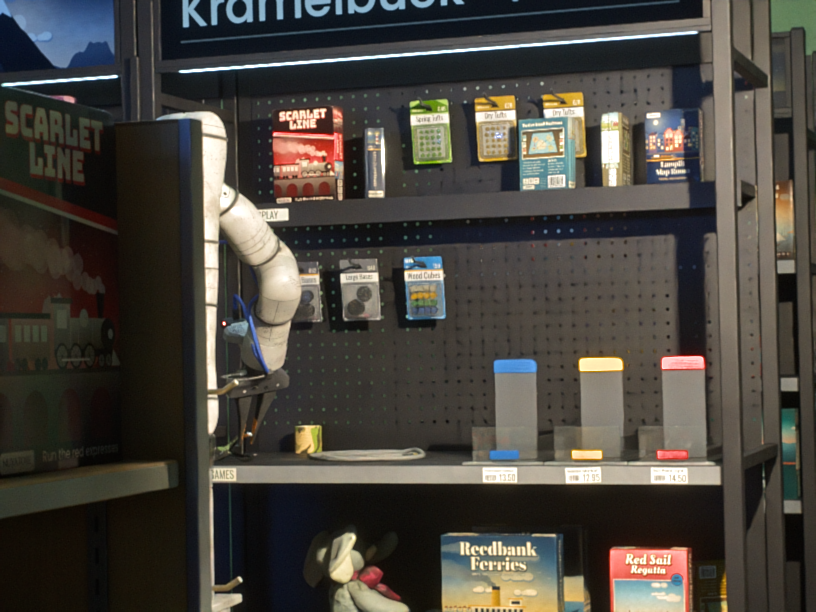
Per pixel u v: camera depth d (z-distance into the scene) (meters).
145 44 3.297
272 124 3.668
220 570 3.693
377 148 3.464
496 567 3.134
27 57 3.382
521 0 3.078
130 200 1.503
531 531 3.280
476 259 3.527
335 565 3.277
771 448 3.268
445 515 3.541
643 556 3.069
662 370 3.132
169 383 1.489
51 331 1.375
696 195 3.230
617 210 3.275
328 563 3.333
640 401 3.420
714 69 2.966
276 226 3.489
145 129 1.499
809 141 4.304
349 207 3.441
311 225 3.467
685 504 3.391
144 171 1.499
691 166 3.269
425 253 3.560
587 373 3.175
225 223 2.995
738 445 2.946
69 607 1.516
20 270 1.334
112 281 1.469
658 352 3.410
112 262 1.470
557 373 3.472
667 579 3.055
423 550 3.554
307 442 3.564
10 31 3.395
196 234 1.488
